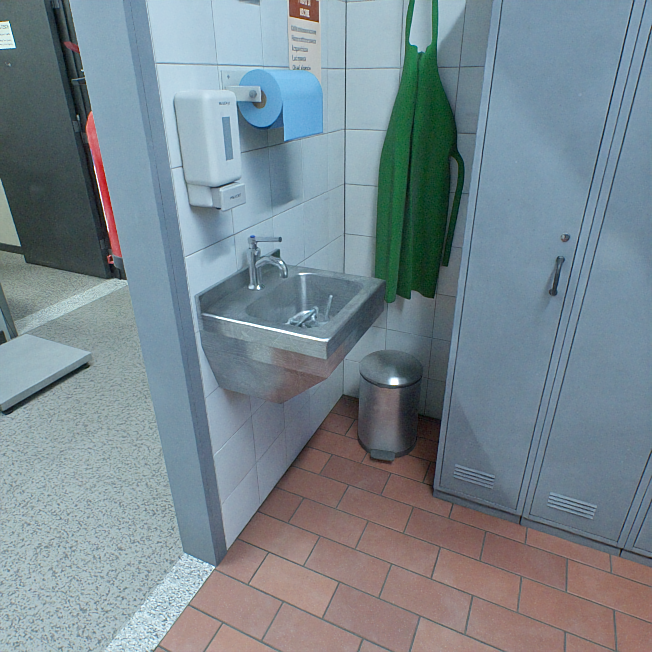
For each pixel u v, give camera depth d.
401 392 1.808
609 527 1.497
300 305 1.467
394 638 1.321
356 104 1.752
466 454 1.613
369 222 1.919
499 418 1.504
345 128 1.807
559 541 1.592
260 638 1.325
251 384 1.272
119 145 0.984
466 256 1.338
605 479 1.437
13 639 1.328
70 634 1.338
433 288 1.880
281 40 1.323
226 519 1.530
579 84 1.073
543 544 1.582
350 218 1.946
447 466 1.667
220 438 1.410
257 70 1.107
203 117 0.983
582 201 1.164
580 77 1.067
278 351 1.141
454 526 1.649
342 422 2.152
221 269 1.265
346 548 1.575
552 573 1.490
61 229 3.695
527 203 1.217
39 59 3.104
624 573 1.487
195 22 1.023
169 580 1.480
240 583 1.470
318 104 1.274
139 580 1.481
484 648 1.296
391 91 1.683
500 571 1.498
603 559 1.532
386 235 1.793
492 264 1.317
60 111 3.209
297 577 1.486
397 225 1.723
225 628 1.349
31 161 3.526
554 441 1.456
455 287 1.878
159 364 1.221
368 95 1.721
